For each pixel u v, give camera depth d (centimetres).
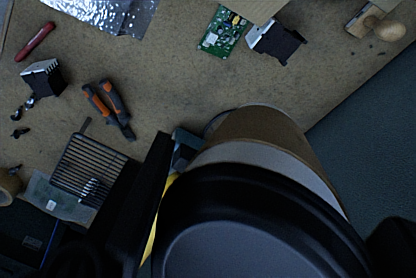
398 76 40.0
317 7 39.8
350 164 40.0
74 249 5.2
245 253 6.4
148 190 6.3
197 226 6.6
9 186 67.6
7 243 139.7
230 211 6.3
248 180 6.8
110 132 58.5
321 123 48.9
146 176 6.7
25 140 63.8
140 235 5.5
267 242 6.1
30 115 59.6
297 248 5.7
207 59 46.6
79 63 50.9
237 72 47.0
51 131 61.0
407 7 38.1
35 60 52.1
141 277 84.3
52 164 66.7
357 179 37.9
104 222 6.2
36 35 47.8
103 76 51.6
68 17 46.6
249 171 7.0
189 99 51.2
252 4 28.6
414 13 38.3
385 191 34.0
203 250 6.8
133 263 5.3
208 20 43.2
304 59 44.0
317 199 6.4
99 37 47.6
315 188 7.1
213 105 51.1
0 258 124.0
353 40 41.4
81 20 46.5
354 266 5.6
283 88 47.1
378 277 6.0
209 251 6.8
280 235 5.8
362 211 35.2
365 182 36.7
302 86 46.4
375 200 34.5
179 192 7.7
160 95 51.7
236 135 9.7
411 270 6.0
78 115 57.4
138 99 53.0
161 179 6.8
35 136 62.6
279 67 45.3
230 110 50.5
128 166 7.8
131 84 51.5
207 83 48.9
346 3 39.0
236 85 48.2
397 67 40.8
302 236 5.7
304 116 49.3
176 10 43.2
